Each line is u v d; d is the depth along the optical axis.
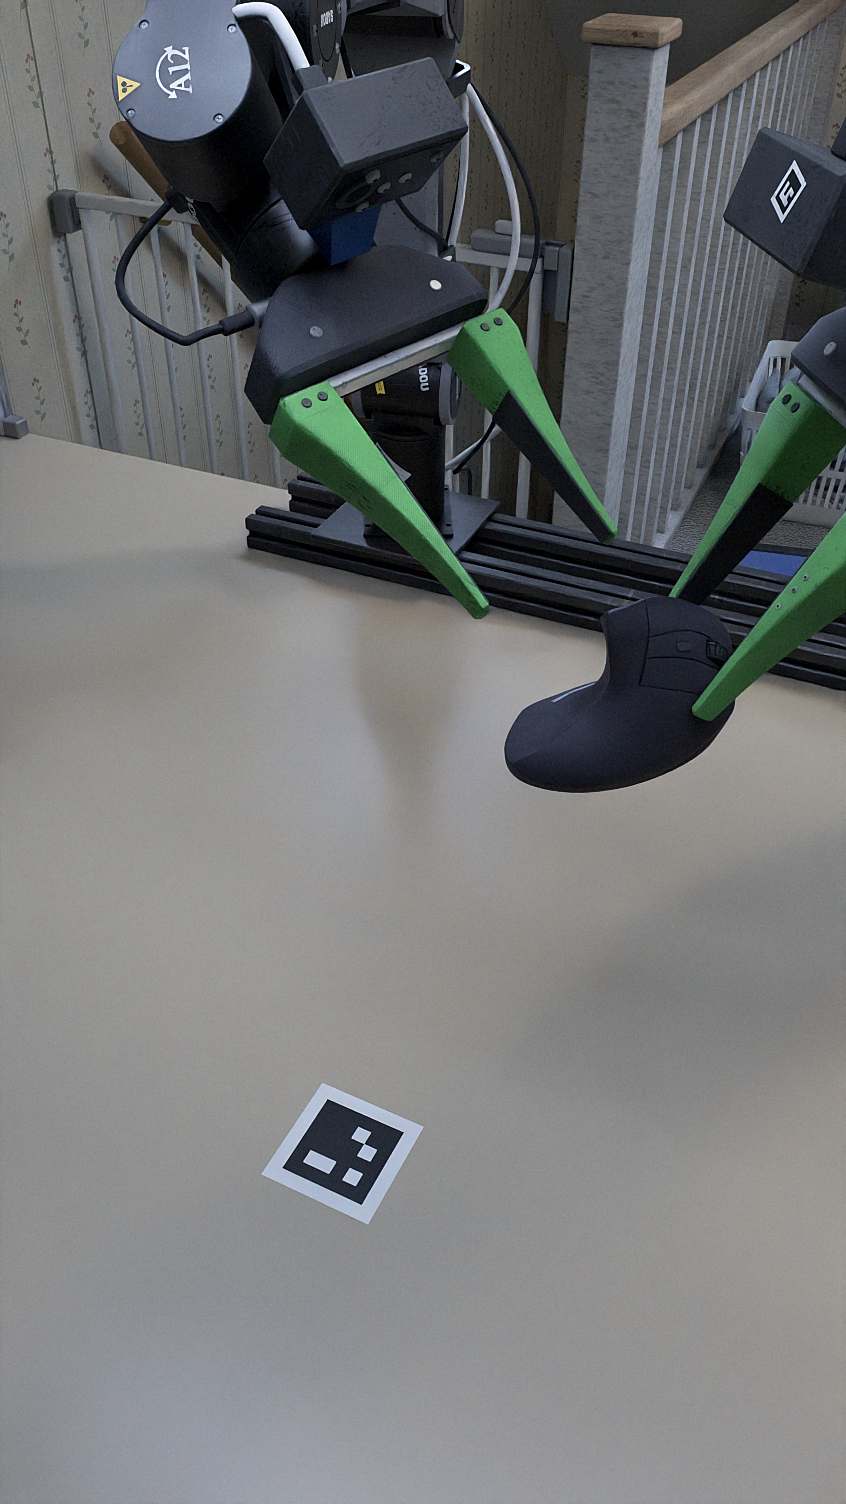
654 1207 0.578
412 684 0.919
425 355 0.548
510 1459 0.489
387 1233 0.566
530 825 0.793
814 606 0.454
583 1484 0.482
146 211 1.881
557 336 4.568
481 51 3.344
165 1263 0.553
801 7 2.544
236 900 0.736
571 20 3.731
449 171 3.352
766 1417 0.503
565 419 1.788
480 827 0.791
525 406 0.542
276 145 0.468
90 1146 0.600
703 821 0.799
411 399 0.958
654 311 1.944
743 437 2.581
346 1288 0.545
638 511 2.291
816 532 2.631
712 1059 0.647
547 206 4.192
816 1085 0.635
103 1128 0.608
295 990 0.681
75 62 1.913
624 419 1.825
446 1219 0.572
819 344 0.478
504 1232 0.567
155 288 2.255
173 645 0.957
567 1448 0.493
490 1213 0.574
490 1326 0.532
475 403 4.030
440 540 0.501
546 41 3.780
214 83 0.470
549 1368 0.518
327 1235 0.565
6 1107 0.617
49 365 2.045
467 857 0.769
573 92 4.055
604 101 1.518
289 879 0.751
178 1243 0.560
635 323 1.733
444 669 0.935
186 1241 0.561
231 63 0.469
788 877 0.758
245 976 0.688
